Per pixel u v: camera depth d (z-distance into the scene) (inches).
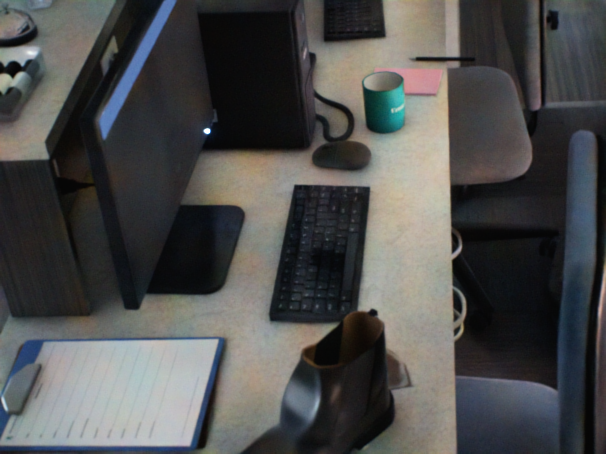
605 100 142.91
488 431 75.51
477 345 109.21
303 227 76.51
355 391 58.84
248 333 69.55
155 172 68.95
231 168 84.75
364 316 60.28
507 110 108.66
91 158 60.16
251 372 66.72
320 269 72.80
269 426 63.07
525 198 127.77
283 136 85.24
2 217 68.33
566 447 57.94
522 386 79.06
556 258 108.68
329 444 58.73
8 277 71.09
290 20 79.58
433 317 69.04
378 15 101.62
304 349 58.20
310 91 85.01
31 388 66.76
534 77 97.54
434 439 61.09
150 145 67.94
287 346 68.24
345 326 60.30
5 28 74.48
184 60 75.12
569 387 55.47
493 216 125.64
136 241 65.43
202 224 78.49
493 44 157.79
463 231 117.09
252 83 82.93
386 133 86.40
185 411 63.70
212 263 74.80
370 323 60.17
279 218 78.97
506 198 128.13
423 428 61.81
